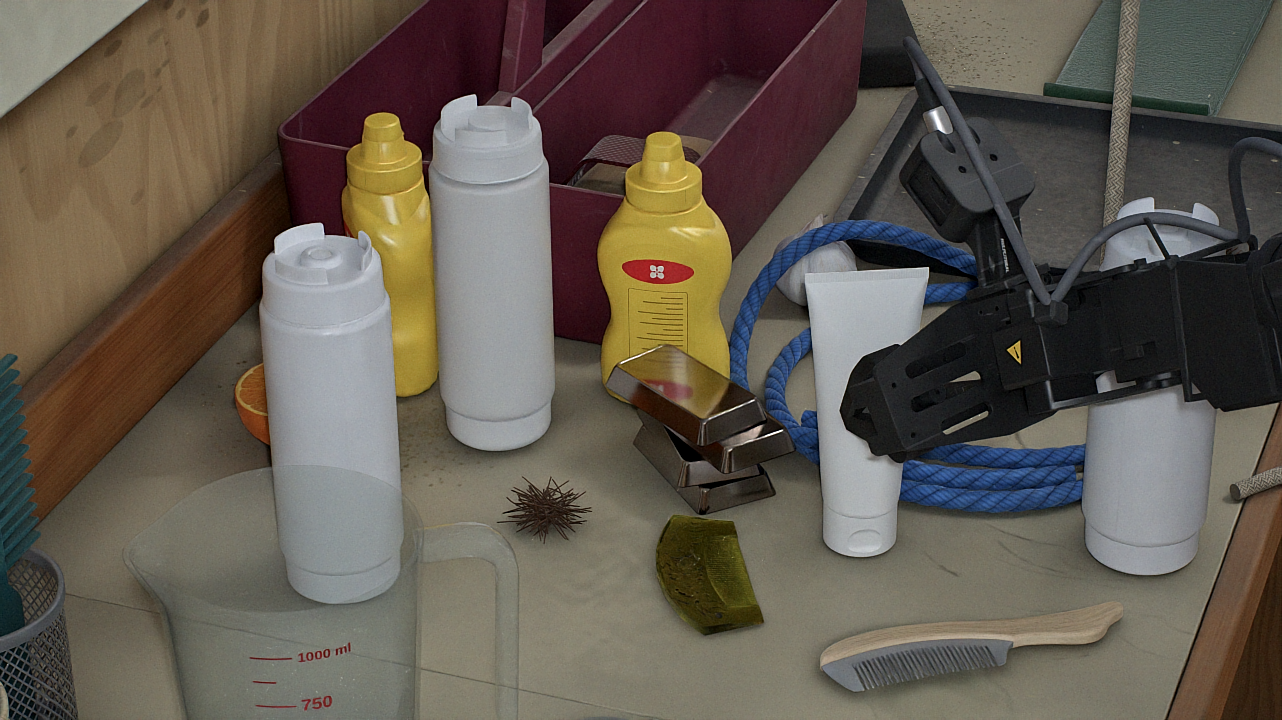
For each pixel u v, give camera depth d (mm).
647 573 1565
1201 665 1490
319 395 1474
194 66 1732
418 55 1945
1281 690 2745
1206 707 1462
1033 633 1499
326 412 1479
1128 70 1481
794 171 1930
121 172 1670
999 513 1610
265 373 1493
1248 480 1618
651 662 1497
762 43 2055
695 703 1468
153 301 1692
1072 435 1678
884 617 1528
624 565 1572
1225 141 1967
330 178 1777
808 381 1732
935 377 1399
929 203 1399
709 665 1495
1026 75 2088
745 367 1727
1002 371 1373
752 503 1622
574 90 1853
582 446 1674
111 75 1641
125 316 1665
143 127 1686
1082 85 2038
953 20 2170
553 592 1551
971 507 1604
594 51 1876
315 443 1488
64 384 1611
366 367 1475
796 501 1623
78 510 1623
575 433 1686
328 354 1463
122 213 1679
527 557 1579
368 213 1668
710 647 1508
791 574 1563
